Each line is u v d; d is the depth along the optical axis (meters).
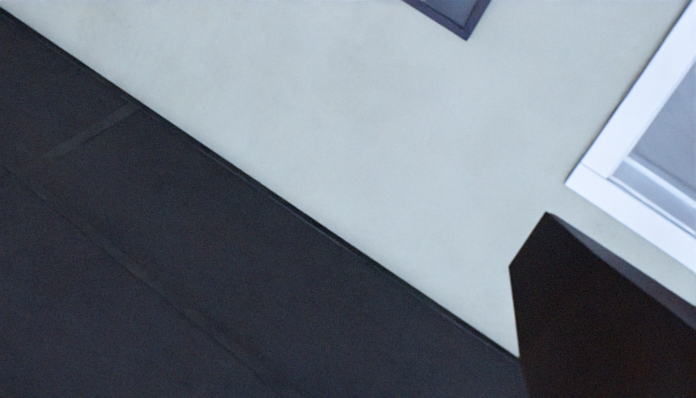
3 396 1.718
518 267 0.145
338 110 2.192
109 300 1.953
